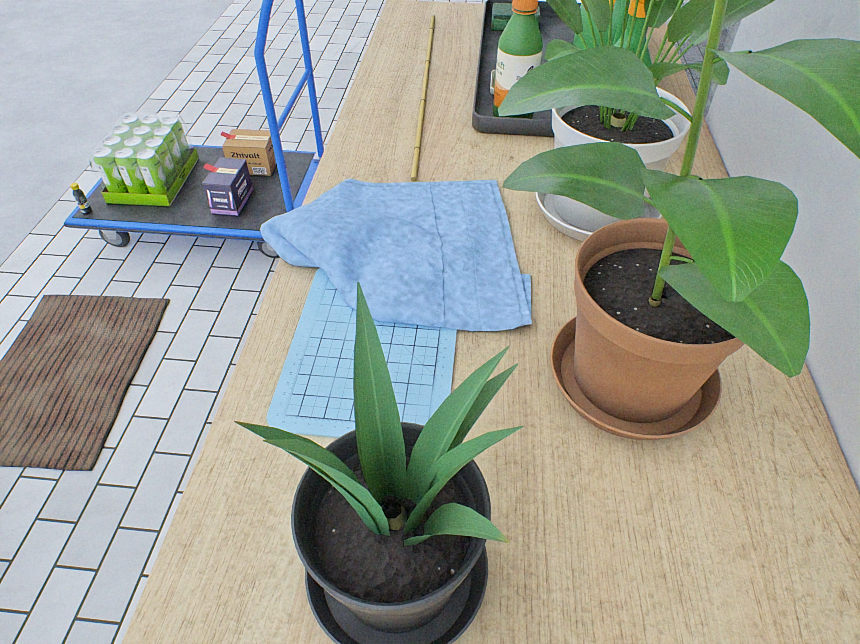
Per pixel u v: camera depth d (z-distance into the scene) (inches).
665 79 42.79
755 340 14.93
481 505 16.06
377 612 14.43
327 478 13.06
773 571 19.33
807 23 27.53
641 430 22.68
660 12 27.68
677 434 21.76
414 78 42.72
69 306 73.90
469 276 27.97
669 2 27.60
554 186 16.34
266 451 22.22
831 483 21.44
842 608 18.57
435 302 26.70
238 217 76.90
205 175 83.28
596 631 18.09
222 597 18.71
